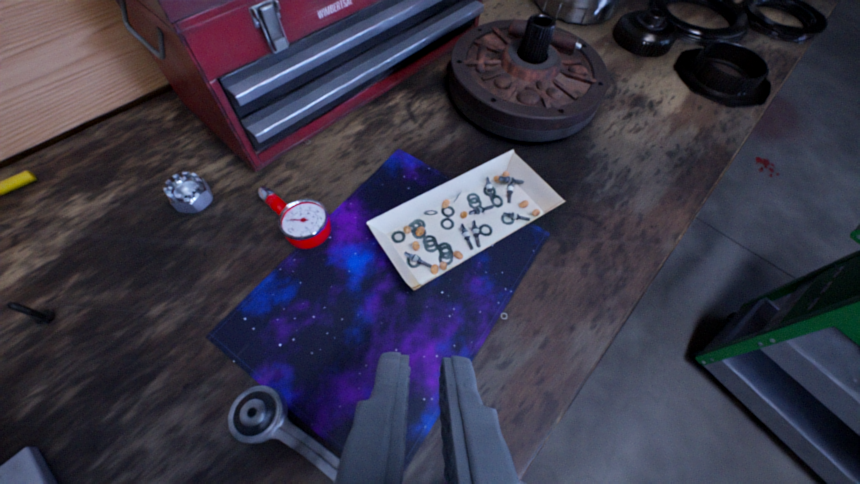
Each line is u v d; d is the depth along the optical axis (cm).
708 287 151.5
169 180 49.0
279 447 37.0
